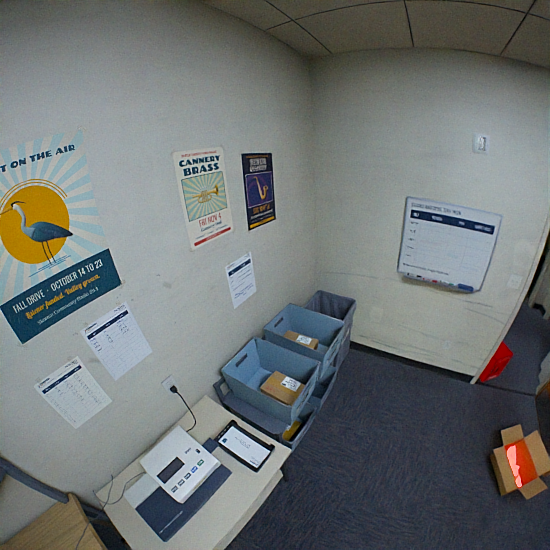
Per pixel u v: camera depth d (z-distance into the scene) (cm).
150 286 83.3
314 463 136.7
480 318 147.3
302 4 63.4
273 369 147.0
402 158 137.7
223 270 118.1
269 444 93.2
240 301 135.7
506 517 51.8
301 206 173.9
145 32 45.9
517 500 58.0
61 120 39.0
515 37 37.1
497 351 174.7
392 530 80.3
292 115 136.0
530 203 94.1
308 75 139.0
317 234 205.9
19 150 31.4
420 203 143.6
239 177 111.9
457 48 74.5
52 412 48.5
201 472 71.9
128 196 67.3
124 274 72.6
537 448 72.1
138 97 57.0
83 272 58.8
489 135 94.6
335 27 84.2
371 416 166.8
